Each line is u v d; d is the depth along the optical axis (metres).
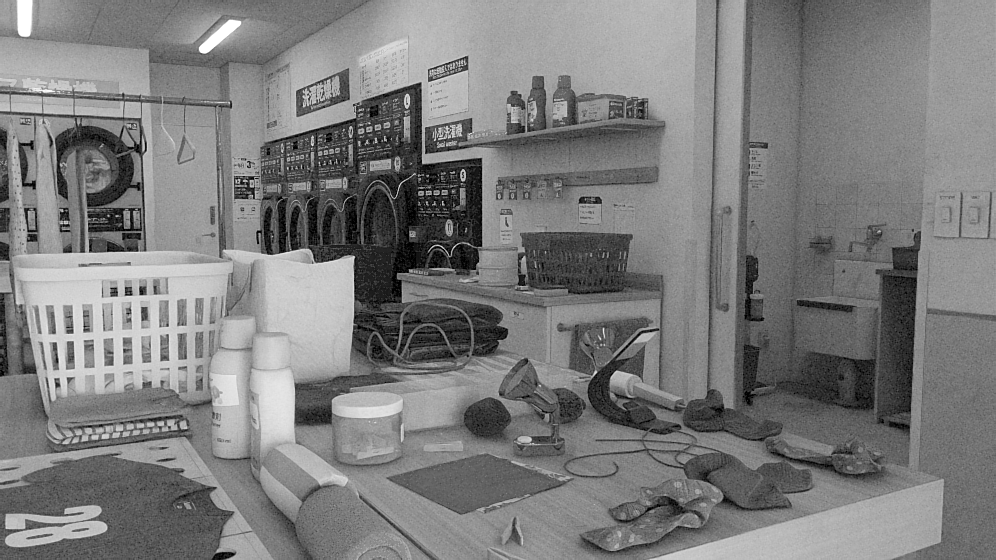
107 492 1.039
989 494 2.131
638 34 3.249
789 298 5.537
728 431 1.420
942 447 2.235
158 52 7.588
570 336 2.986
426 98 4.950
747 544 0.977
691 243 3.042
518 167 4.073
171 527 0.942
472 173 4.437
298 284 1.789
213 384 1.254
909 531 1.141
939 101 2.203
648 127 3.174
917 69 4.719
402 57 5.222
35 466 1.180
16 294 1.590
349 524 0.810
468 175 4.441
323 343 1.825
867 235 4.930
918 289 2.274
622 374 1.680
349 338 1.859
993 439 2.116
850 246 4.852
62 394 1.471
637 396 1.686
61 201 7.168
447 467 1.212
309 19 6.264
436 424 1.464
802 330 4.940
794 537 1.019
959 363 2.184
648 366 3.184
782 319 5.518
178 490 1.068
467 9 4.457
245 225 8.224
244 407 1.253
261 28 6.578
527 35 3.950
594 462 1.245
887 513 1.112
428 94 4.919
